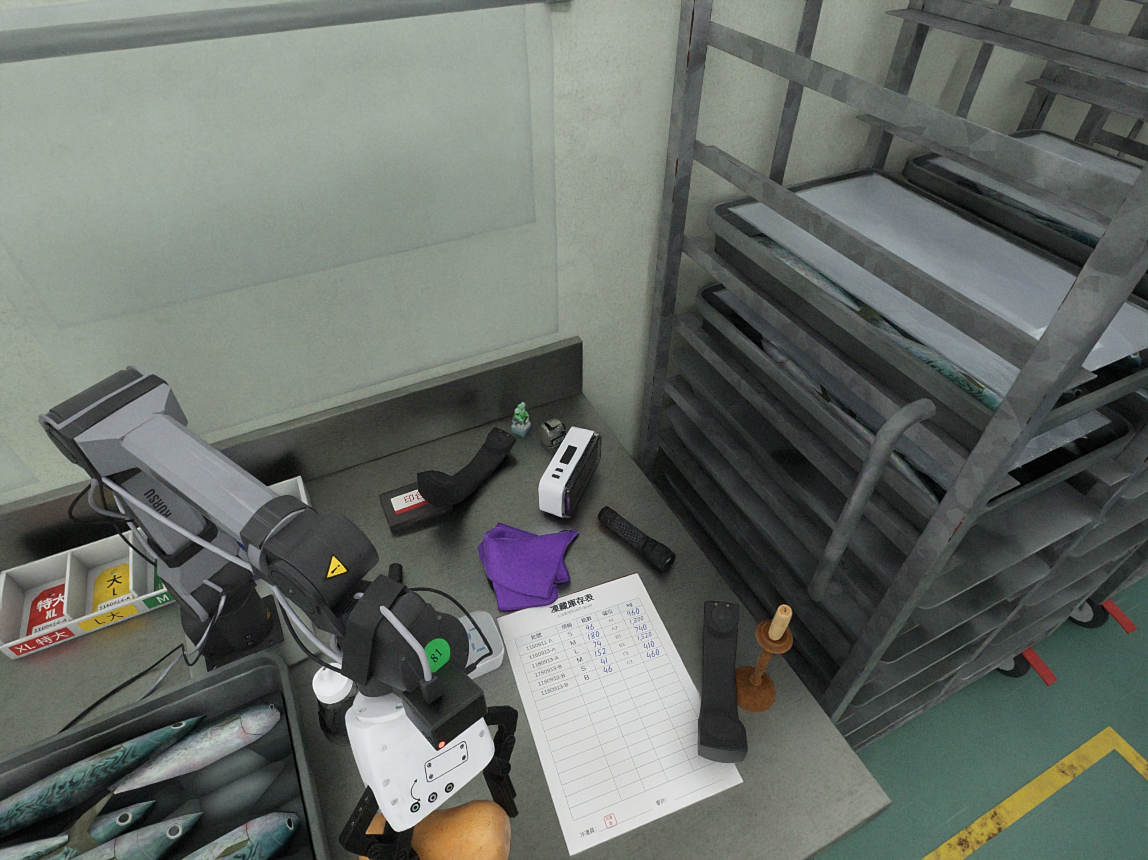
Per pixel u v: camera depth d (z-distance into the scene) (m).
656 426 1.341
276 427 0.996
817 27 0.992
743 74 0.986
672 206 1.004
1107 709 1.648
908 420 0.667
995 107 1.284
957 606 1.010
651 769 0.753
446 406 1.107
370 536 0.997
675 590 0.929
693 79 0.883
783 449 1.045
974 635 1.136
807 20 0.931
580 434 1.046
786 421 0.955
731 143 1.056
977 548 0.907
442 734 0.424
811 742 0.779
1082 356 0.546
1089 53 0.807
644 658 0.850
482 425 1.172
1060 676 1.711
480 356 1.103
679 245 1.059
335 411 1.022
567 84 0.876
